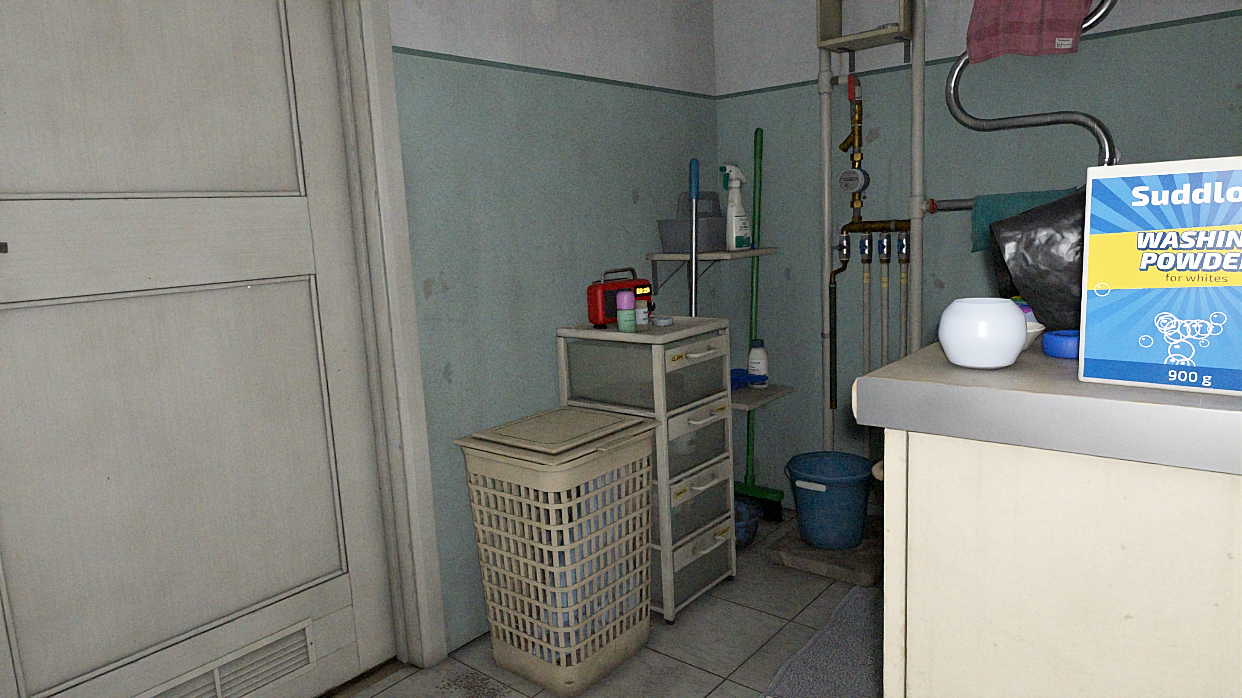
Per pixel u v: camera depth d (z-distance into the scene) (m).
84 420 1.349
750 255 2.264
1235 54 1.752
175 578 1.480
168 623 1.475
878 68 2.259
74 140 1.313
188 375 1.475
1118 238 0.528
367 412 1.761
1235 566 0.488
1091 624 0.546
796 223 2.497
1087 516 0.537
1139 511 0.517
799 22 2.389
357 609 1.773
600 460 1.659
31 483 1.296
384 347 1.716
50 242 1.285
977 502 0.583
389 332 1.699
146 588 1.442
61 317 1.314
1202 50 1.787
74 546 1.350
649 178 2.365
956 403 0.569
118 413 1.389
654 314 2.427
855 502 2.206
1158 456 0.494
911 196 2.163
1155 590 0.518
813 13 2.357
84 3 1.311
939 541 0.606
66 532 1.339
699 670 1.756
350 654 1.767
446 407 1.830
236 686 1.577
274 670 1.634
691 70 2.498
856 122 2.254
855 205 2.292
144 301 1.410
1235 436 0.467
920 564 0.619
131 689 1.422
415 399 1.745
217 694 1.539
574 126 2.101
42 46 1.271
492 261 1.910
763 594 2.089
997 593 0.584
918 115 2.122
